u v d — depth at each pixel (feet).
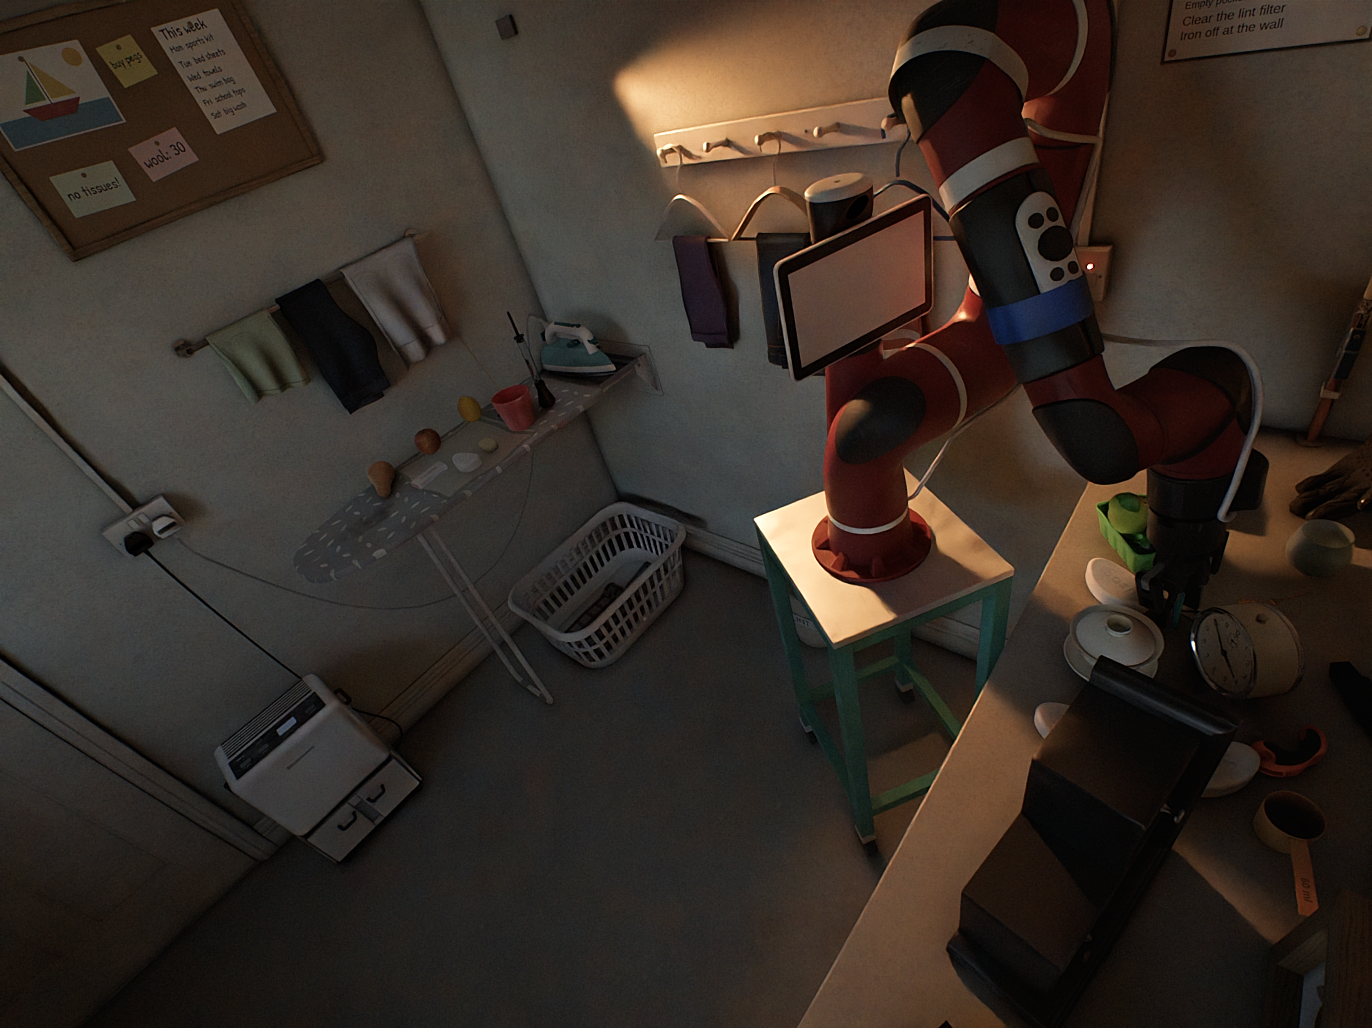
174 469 4.880
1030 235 1.838
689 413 6.510
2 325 3.943
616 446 7.907
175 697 5.291
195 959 5.579
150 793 5.318
